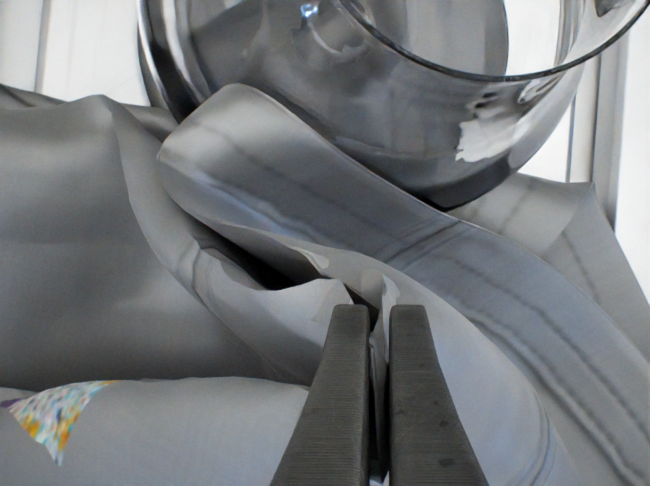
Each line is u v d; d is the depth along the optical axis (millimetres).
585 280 290
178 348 253
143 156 226
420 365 150
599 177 300
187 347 253
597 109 307
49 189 240
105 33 275
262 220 223
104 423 195
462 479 137
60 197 241
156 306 251
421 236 244
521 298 272
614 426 284
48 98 267
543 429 217
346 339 154
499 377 193
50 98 267
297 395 172
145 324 252
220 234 205
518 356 282
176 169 210
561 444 232
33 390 254
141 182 220
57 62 273
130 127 236
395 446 141
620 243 293
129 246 248
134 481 193
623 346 281
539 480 220
